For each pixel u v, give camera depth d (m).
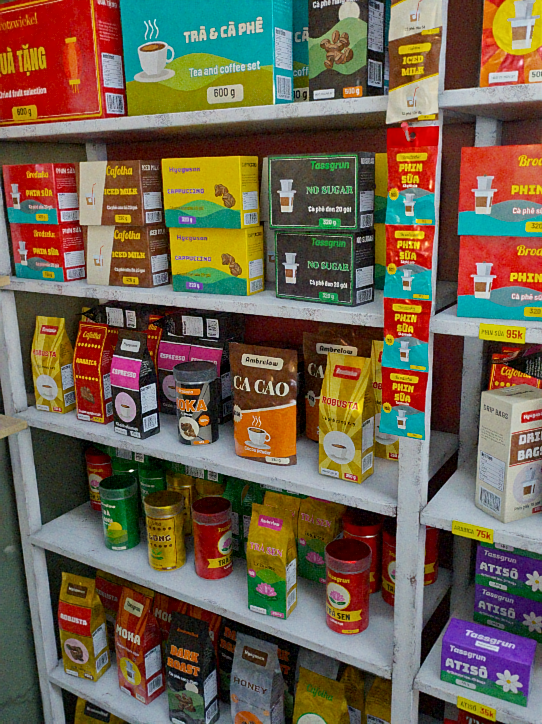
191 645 1.482
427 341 0.948
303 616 1.296
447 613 1.467
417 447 1.029
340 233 1.050
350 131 1.331
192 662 1.478
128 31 1.164
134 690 1.617
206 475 1.529
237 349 1.241
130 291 1.264
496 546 1.210
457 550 1.384
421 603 1.122
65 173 1.352
